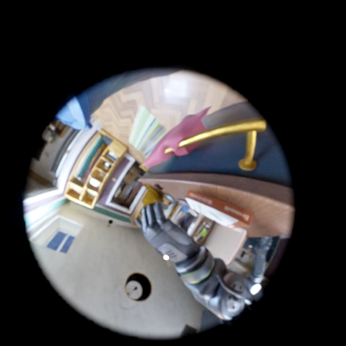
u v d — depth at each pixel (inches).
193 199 5.41
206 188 4.02
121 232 88.69
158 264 68.94
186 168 6.77
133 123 27.55
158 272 56.70
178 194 9.86
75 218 47.84
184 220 9.25
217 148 4.52
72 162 31.31
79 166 41.21
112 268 36.80
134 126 29.98
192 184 4.79
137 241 92.16
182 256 2.77
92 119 23.33
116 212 98.15
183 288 43.38
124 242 74.76
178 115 15.90
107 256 43.85
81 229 45.27
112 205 91.28
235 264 31.31
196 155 6.44
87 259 28.86
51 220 21.61
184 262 2.81
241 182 2.12
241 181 2.13
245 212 2.50
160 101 11.97
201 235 15.34
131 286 30.42
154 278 47.23
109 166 60.15
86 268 23.01
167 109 14.79
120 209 99.99
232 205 3.22
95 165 49.44
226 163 3.52
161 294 32.38
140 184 142.59
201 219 8.99
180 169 7.50
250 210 2.22
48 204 18.55
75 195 49.88
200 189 4.67
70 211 47.45
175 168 8.41
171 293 35.32
